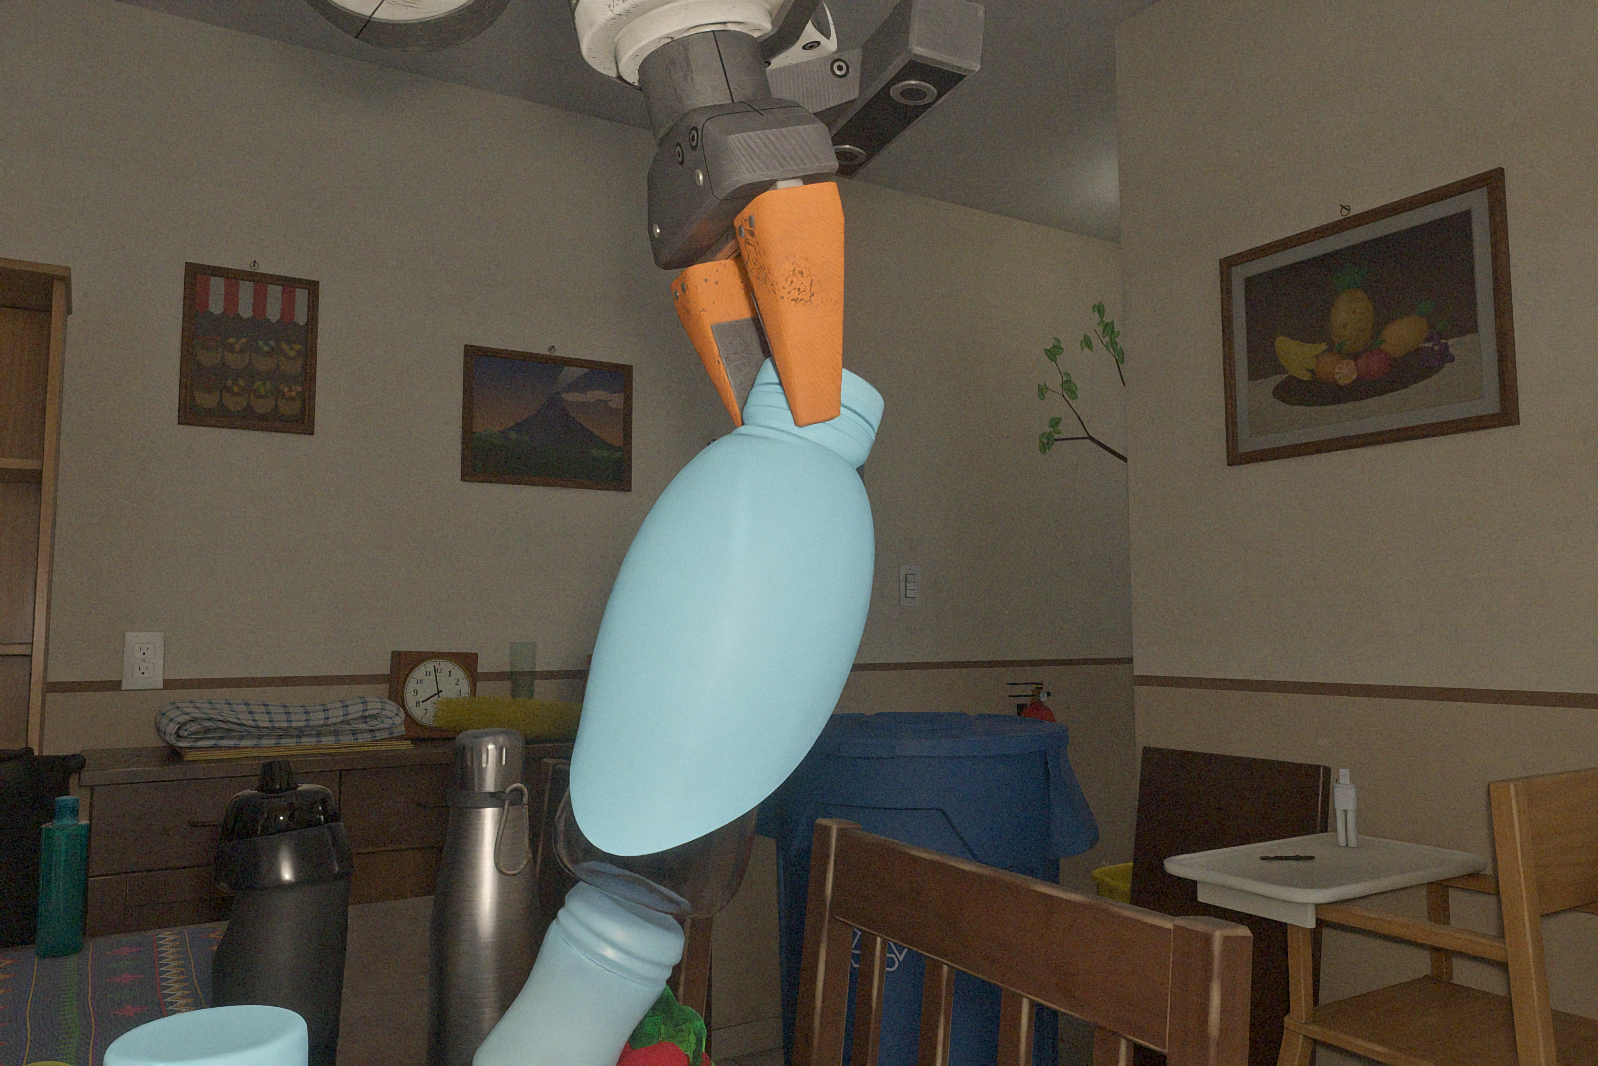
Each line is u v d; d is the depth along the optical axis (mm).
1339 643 1989
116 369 2334
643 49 436
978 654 3451
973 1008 2345
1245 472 2167
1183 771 2215
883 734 2391
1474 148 1830
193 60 2454
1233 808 2106
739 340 483
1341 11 2040
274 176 2520
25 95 2289
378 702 2276
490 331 2746
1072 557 3685
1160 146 2378
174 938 1227
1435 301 1862
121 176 2366
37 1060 884
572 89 2782
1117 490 3817
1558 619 1695
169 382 2382
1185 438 2290
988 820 2363
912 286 3431
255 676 2422
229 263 2459
